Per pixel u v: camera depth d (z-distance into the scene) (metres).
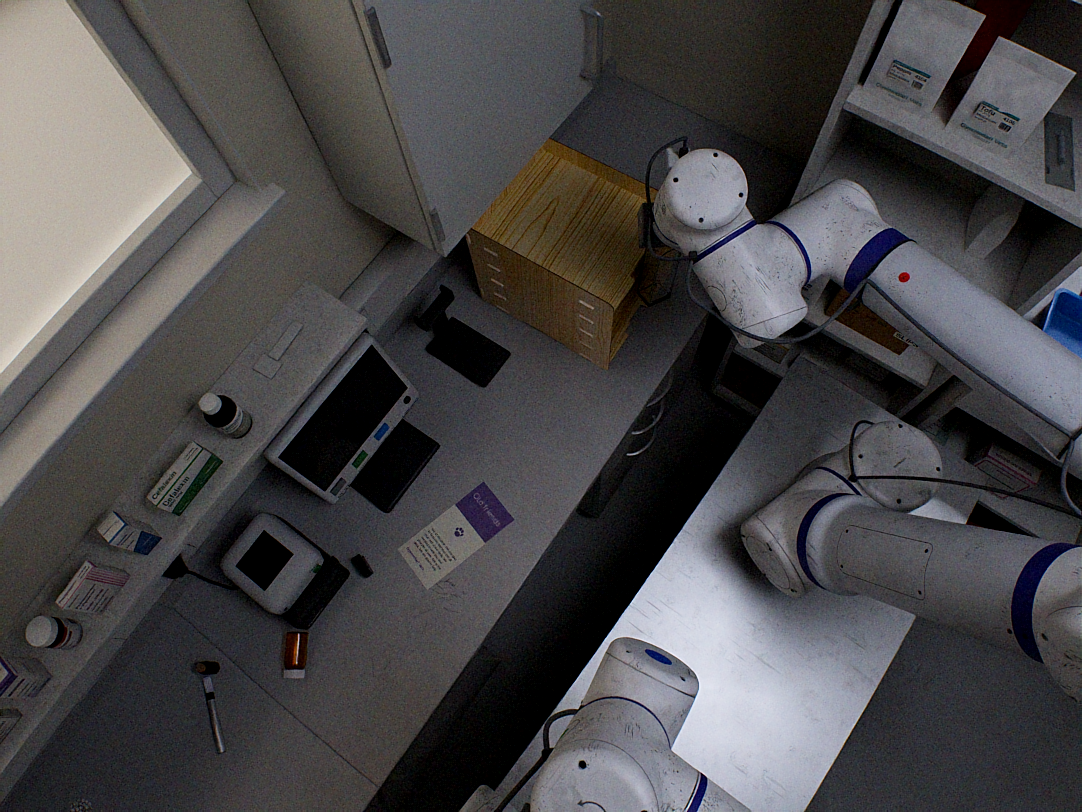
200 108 0.821
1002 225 1.208
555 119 1.132
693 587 1.343
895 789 1.872
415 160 0.865
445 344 1.458
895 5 1.000
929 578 0.790
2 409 0.832
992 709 1.931
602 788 0.493
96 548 1.001
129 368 0.886
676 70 1.605
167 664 1.257
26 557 0.925
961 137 1.036
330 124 0.918
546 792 0.502
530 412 1.408
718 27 1.433
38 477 0.841
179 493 0.985
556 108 1.114
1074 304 1.249
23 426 0.848
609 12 1.557
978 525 1.841
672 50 1.561
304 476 1.177
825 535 1.017
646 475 2.265
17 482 0.820
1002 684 1.955
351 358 1.160
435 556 1.309
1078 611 0.566
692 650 1.299
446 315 1.502
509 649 2.086
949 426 1.716
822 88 1.401
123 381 0.889
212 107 0.816
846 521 0.991
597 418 1.396
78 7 0.660
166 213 0.909
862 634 1.290
